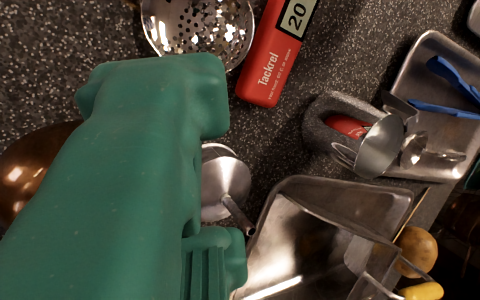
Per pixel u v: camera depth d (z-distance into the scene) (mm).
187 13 249
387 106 393
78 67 232
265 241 411
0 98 218
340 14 323
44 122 237
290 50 283
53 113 237
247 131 329
